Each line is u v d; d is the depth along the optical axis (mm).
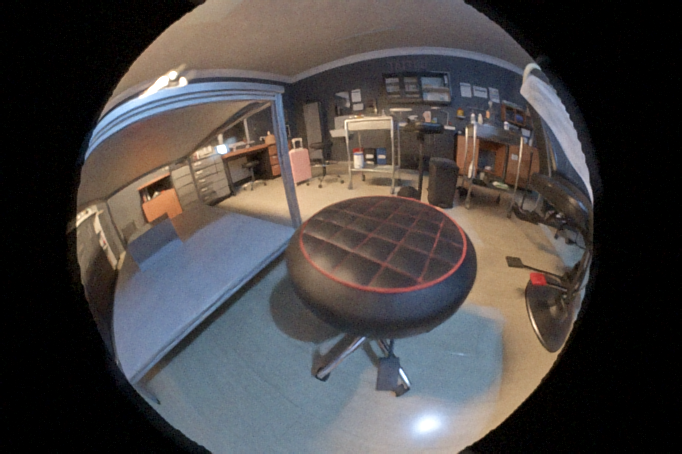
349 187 2001
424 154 2578
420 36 1287
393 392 321
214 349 452
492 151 2086
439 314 137
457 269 163
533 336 228
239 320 604
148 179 1470
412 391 307
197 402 208
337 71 2827
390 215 286
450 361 356
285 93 3458
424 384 316
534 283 277
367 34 1514
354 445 166
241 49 1406
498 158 1964
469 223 1098
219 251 708
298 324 600
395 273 172
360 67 2560
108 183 339
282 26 1116
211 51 1085
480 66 1270
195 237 871
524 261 601
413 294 149
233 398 285
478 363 299
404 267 177
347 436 201
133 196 1265
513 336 303
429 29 1002
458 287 150
